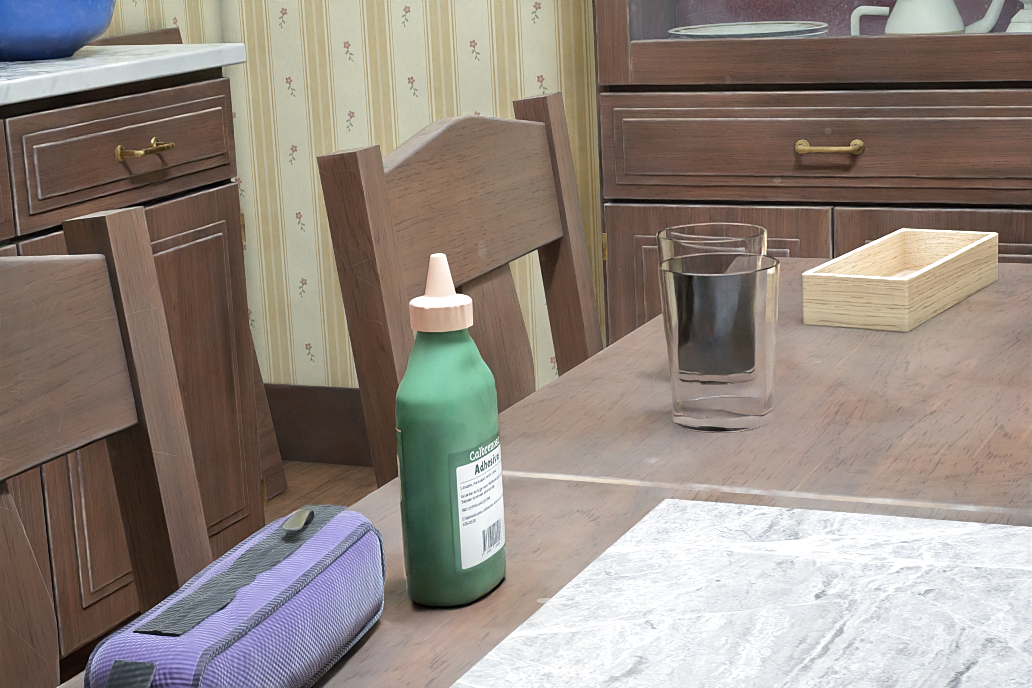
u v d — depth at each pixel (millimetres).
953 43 2913
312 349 3953
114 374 1062
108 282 1064
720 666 844
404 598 953
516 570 985
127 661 751
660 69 3102
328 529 887
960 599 908
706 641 873
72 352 1033
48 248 2570
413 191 1367
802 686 818
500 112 3677
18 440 991
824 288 1491
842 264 1553
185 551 1098
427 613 931
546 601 939
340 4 3761
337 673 863
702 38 3080
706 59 3069
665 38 3409
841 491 1086
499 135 1509
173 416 1098
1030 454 1138
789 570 958
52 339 1020
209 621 781
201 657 754
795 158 3040
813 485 1100
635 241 3179
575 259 1614
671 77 3098
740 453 1170
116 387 1063
